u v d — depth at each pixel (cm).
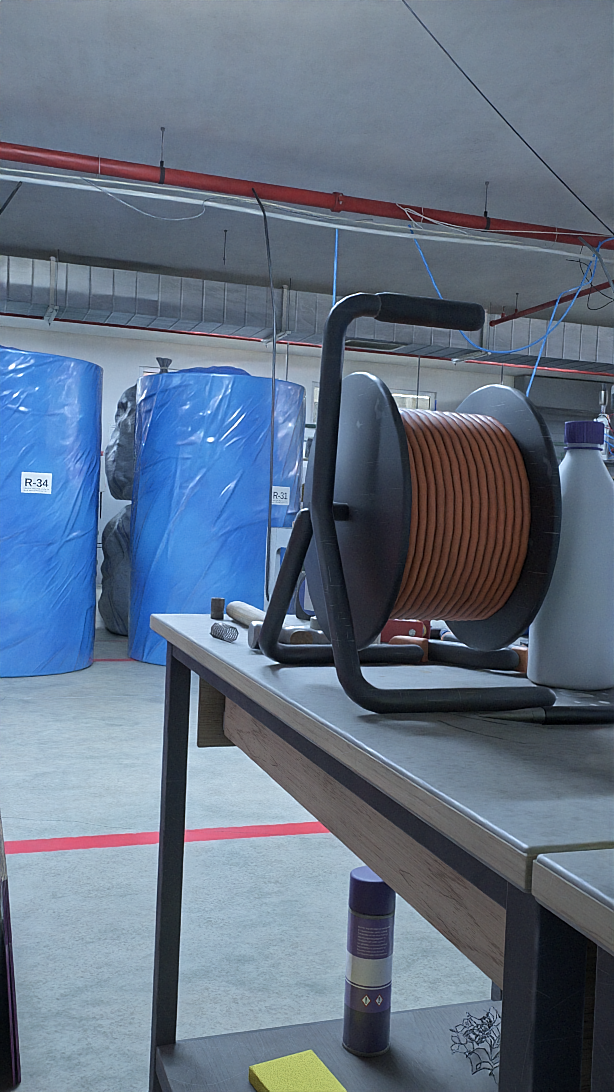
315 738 72.6
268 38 386.1
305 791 100.6
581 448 90.4
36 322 1015.2
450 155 500.6
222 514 538.9
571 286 764.1
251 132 481.5
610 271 714.8
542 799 53.6
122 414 683.0
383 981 135.6
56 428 497.0
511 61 396.9
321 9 362.5
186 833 267.1
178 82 429.2
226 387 536.4
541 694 78.1
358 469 83.4
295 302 781.9
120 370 1086.6
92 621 534.4
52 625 501.5
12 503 487.0
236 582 542.6
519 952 49.6
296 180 547.6
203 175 485.1
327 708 76.0
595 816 50.9
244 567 543.8
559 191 548.0
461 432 82.5
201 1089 126.3
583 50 385.6
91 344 1075.5
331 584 77.7
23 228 668.6
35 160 460.8
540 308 757.6
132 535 571.0
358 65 405.7
